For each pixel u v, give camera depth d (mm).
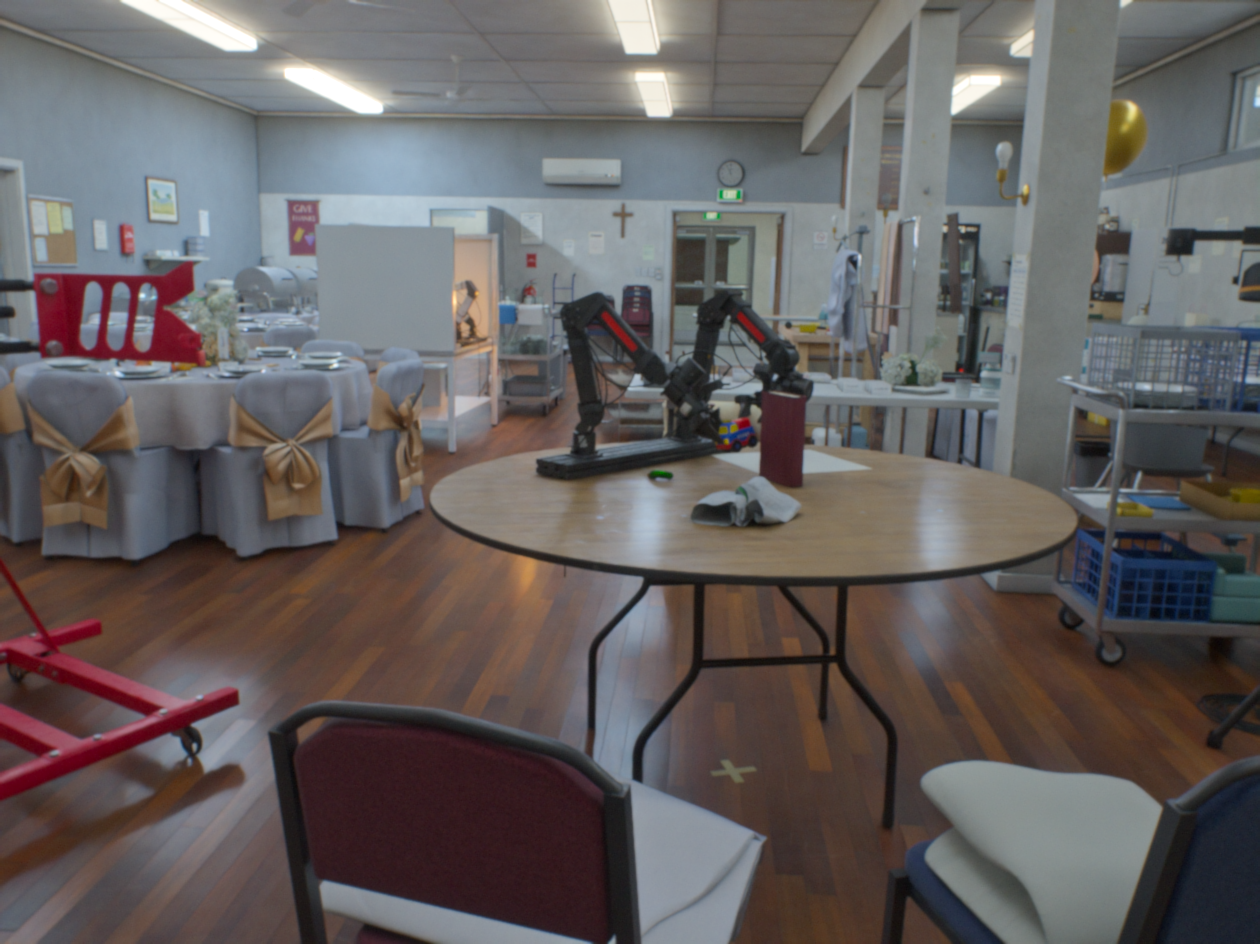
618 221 13997
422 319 6796
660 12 8222
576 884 1024
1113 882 1211
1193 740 2858
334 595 3943
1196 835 979
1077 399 3581
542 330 14355
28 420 4537
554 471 2585
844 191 13675
